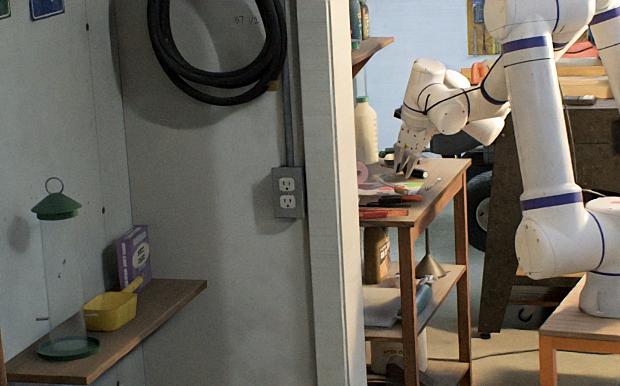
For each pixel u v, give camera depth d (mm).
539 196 3990
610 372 5518
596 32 4685
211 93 3526
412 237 4552
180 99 3551
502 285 5891
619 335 3931
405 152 5053
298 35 3418
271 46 3353
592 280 4106
